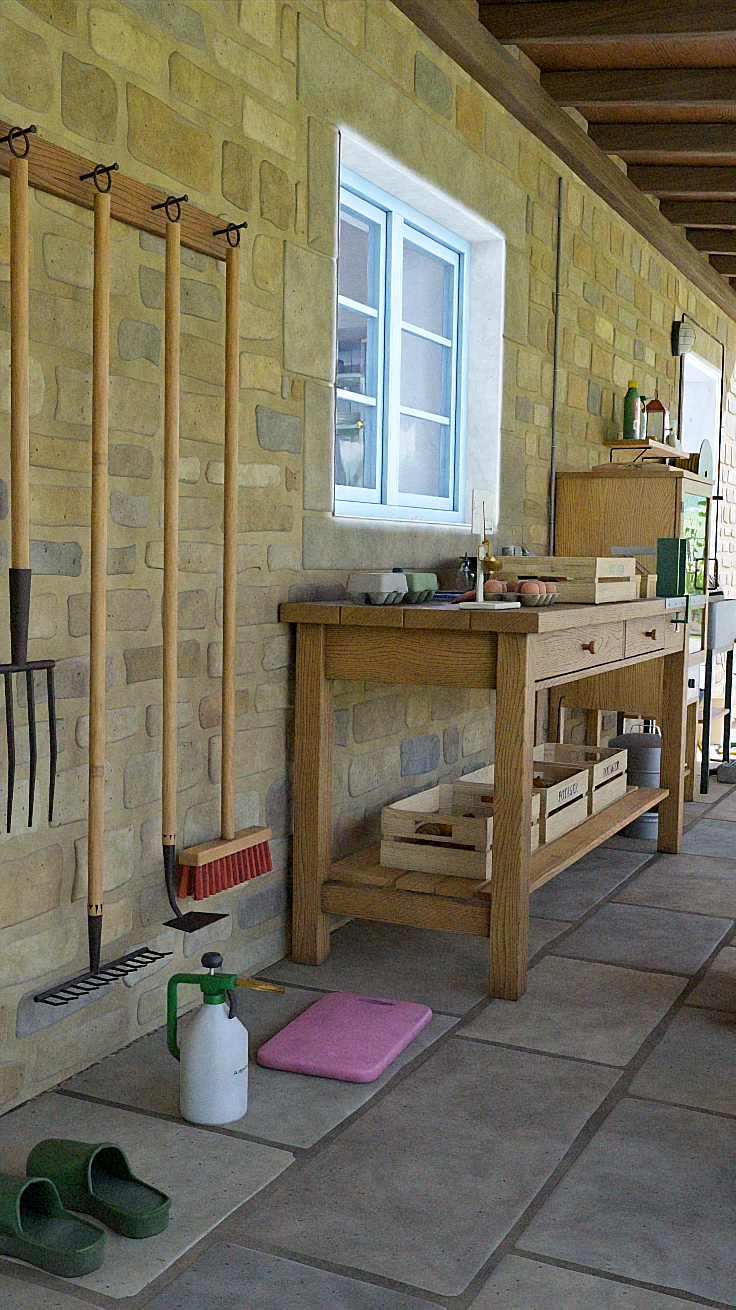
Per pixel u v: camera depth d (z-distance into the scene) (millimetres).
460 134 3973
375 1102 2383
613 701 4928
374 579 3012
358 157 3463
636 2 3832
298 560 3173
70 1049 2462
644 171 5642
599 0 3880
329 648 3098
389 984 3031
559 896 3842
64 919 2437
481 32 3886
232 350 2700
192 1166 2120
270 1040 2594
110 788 2536
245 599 2956
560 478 4963
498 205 4280
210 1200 2010
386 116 3489
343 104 3262
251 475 2955
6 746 2266
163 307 2613
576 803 3775
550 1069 2546
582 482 4926
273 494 3060
